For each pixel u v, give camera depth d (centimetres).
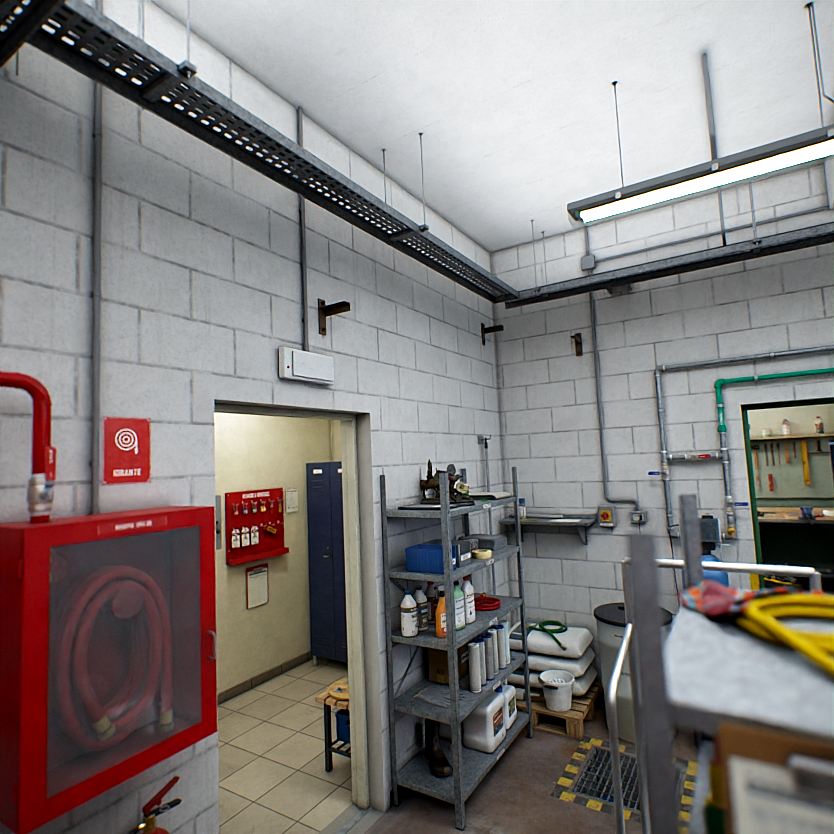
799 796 54.2
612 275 365.7
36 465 141.2
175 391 192.1
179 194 200.4
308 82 243.1
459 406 382.5
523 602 346.7
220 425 429.6
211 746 192.3
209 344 206.1
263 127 190.1
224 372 211.0
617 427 392.4
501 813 267.5
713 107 274.3
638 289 389.3
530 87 253.1
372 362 296.5
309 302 256.7
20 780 123.8
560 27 218.4
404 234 285.6
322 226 269.7
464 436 385.2
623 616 338.5
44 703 129.2
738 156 217.6
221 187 217.5
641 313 387.4
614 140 299.4
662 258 381.6
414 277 343.6
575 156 313.7
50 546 133.1
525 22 215.0
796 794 54.4
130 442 176.3
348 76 240.5
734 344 354.8
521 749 325.1
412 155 305.0
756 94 265.6
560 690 342.3
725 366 357.0
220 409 219.6
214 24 209.1
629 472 386.4
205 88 169.8
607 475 394.5
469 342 405.7
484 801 277.5
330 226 275.2
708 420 360.8
